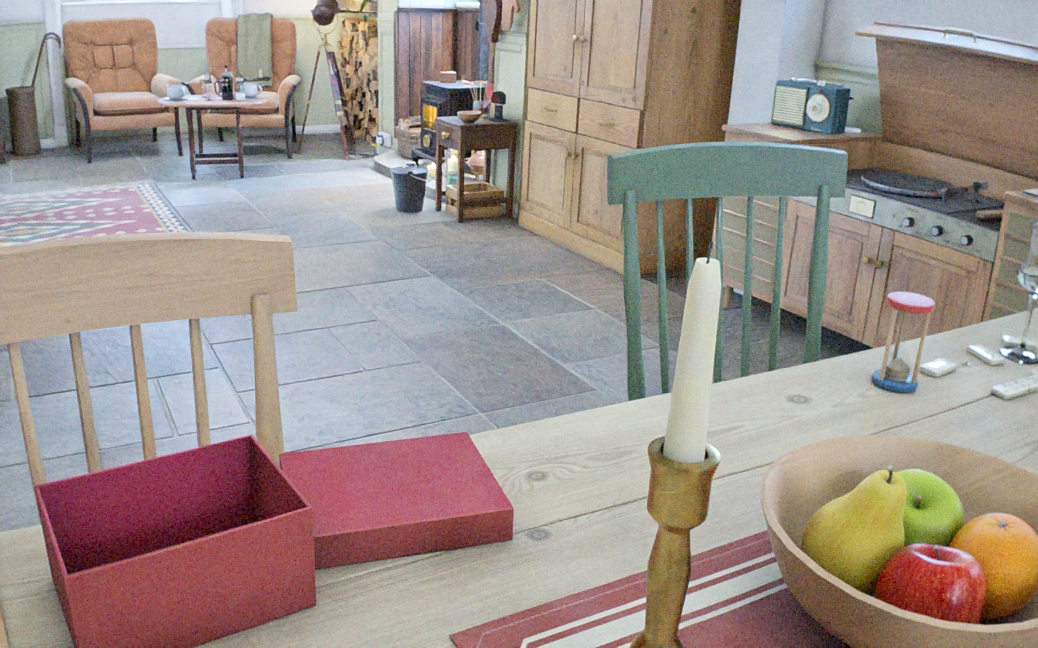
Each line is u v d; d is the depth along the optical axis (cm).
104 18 635.1
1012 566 54.3
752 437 87.8
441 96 548.5
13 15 617.1
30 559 66.4
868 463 69.1
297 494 61.4
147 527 66.8
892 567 54.9
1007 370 104.4
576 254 416.6
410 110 620.2
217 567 57.2
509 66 471.1
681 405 44.0
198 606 57.3
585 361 296.6
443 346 305.6
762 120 344.6
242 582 58.6
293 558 60.2
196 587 56.8
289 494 62.8
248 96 558.6
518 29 455.5
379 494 71.0
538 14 423.9
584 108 398.2
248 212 480.3
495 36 467.2
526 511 74.5
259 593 59.6
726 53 370.2
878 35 285.5
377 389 271.8
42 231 433.9
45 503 62.0
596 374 285.9
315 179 566.4
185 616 57.0
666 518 45.5
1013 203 228.7
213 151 652.8
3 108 633.6
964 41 259.7
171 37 701.4
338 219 470.3
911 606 52.5
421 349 302.6
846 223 283.7
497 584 65.3
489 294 359.1
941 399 96.7
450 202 488.2
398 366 288.7
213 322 322.9
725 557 68.6
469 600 63.5
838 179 153.8
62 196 505.3
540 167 439.6
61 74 648.0
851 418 92.1
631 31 361.4
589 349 305.8
